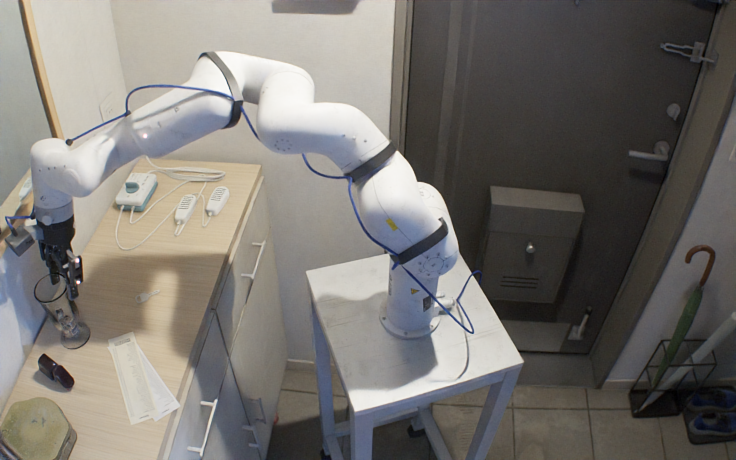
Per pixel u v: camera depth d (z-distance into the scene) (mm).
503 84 1475
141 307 1122
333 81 1345
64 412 920
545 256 1752
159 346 1053
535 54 1407
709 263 1507
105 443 885
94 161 841
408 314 1113
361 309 1196
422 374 1080
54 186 842
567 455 1880
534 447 1910
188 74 1355
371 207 848
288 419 1980
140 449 885
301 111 783
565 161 1615
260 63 865
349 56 1298
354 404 1027
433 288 1087
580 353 2198
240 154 1509
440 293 1190
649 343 1897
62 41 1054
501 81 1470
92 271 1188
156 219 1323
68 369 992
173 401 964
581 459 1865
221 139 1481
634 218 1727
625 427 1955
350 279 1257
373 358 1105
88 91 1202
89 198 1268
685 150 1486
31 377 966
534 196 1669
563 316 2059
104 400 950
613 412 2008
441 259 918
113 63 1303
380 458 1879
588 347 2173
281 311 1847
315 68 1325
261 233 1517
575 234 1682
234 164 1490
